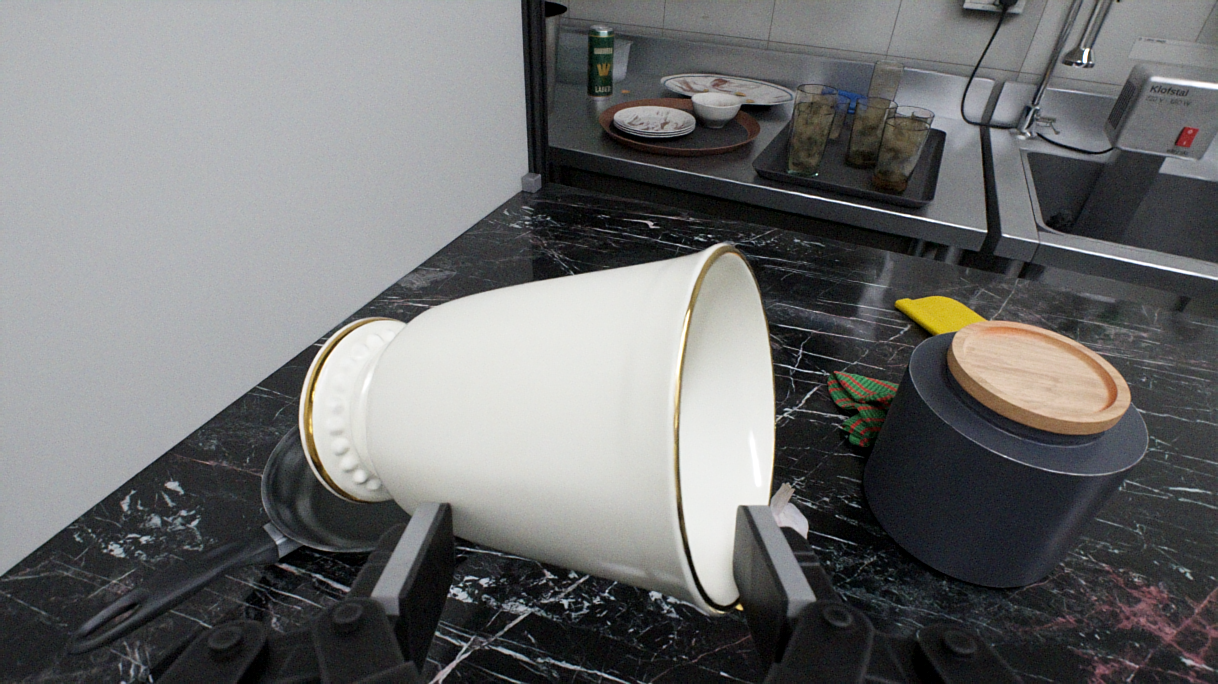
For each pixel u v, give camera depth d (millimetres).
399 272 909
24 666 459
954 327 839
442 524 143
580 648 483
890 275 955
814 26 1579
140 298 569
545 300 148
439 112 896
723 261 150
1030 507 466
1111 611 515
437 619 139
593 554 134
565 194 1170
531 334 139
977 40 1447
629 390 119
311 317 772
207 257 620
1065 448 461
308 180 712
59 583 514
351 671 96
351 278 820
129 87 513
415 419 150
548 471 129
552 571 536
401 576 121
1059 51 1322
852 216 1115
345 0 692
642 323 125
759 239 1041
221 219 624
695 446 191
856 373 762
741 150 1310
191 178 584
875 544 565
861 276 951
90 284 526
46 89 460
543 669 469
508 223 1068
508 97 1054
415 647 121
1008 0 1339
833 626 106
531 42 1049
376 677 89
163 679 94
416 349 158
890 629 500
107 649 471
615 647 484
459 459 142
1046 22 1373
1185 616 511
